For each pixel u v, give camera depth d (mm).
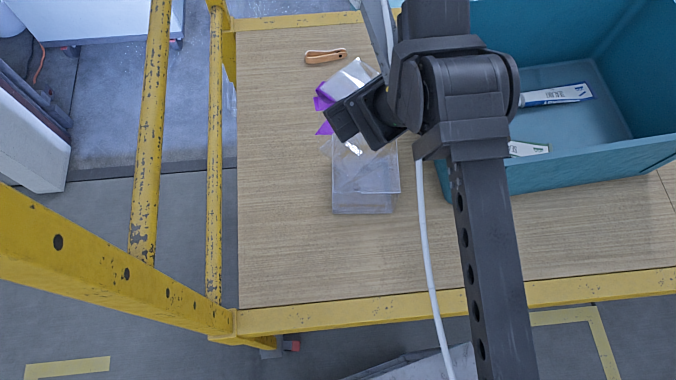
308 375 1517
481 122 299
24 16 1755
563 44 937
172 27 1887
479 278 297
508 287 297
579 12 856
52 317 1590
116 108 1957
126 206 1767
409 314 774
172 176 1823
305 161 894
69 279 284
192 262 1676
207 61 2068
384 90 462
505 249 301
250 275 798
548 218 847
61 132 1815
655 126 858
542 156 655
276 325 765
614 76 943
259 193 864
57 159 1767
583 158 705
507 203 306
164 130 1913
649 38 846
